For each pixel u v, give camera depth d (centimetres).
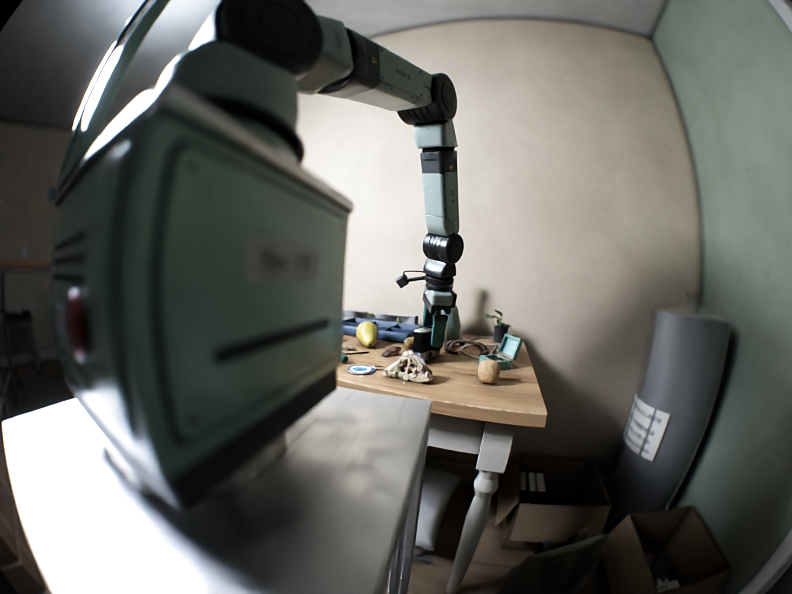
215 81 11.0
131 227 6.0
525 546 68.0
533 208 98.4
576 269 94.3
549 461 92.6
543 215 97.3
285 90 15.3
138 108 5.2
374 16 98.2
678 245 77.3
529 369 63.3
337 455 22.4
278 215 14.2
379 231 120.1
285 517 13.8
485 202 104.5
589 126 86.4
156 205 6.8
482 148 103.0
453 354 75.6
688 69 47.8
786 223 23.4
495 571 60.3
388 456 23.2
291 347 16.7
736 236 49.3
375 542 13.0
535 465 94.6
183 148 7.1
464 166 106.1
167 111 5.9
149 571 5.0
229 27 10.3
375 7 91.1
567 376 97.1
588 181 89.7
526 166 97.8
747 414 36.0
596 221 90.1
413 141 112.5
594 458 92.6
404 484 19.3
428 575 60.5
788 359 22.9
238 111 12.4
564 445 97.5
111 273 6.0
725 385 51.2
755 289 40.5
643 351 85.4
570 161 91.4
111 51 7.9
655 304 82.9
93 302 6.4
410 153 113.3
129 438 6.5
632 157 81.3
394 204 117.1
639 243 84.2
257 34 12.2
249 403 12.5
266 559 9.8
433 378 55.7
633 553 37.6
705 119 51.3
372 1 86.4
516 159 98.8
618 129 81.8
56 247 8.6
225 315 10.9
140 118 5.6
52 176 88.9
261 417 13.9
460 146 106.0
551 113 91.5
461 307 110.2
